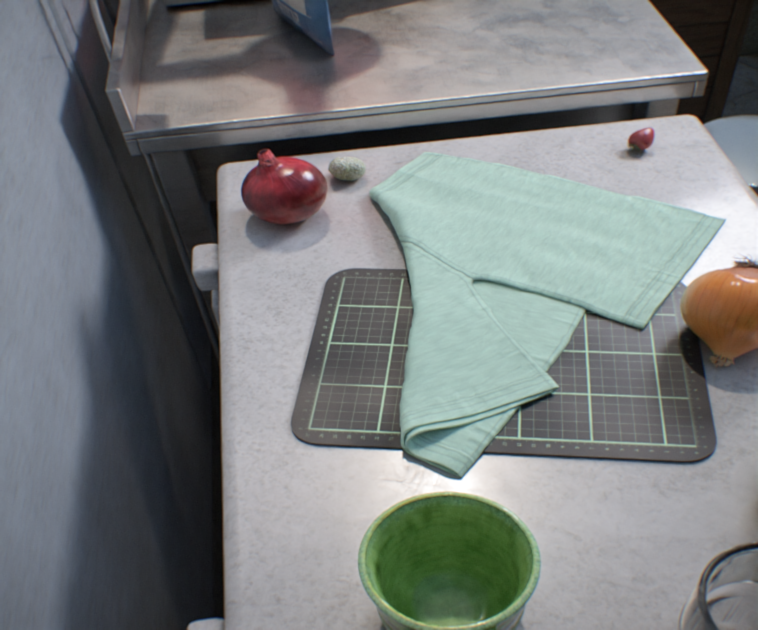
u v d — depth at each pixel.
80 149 0.981
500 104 0.976
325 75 1.016
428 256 0.803
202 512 1.311
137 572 0.923
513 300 0.773
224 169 0.959
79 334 0.864
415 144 0.972
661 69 0.981
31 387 0.714
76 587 0.739
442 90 0.977
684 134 0.953
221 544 1.420
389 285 0.802
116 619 0.829
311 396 0.712
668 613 0.566
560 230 0.839
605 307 0.759
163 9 1.169
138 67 1.033
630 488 0.635
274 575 0.602
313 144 1.059
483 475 0.651
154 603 0.968
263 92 0.997
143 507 0.990
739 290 0.673
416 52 1.043
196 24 1.131
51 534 0.703
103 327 0.952
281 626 0.575
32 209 0.789
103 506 0.847
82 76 1.049
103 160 1.076
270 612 0.583
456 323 0.743
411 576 0.581
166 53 1.079
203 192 1.101
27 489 0.670
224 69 1.041
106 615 0.802
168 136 0.964
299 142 1.054
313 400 0.709
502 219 0.854
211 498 1.400
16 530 0.638
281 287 0.814
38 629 0.647
